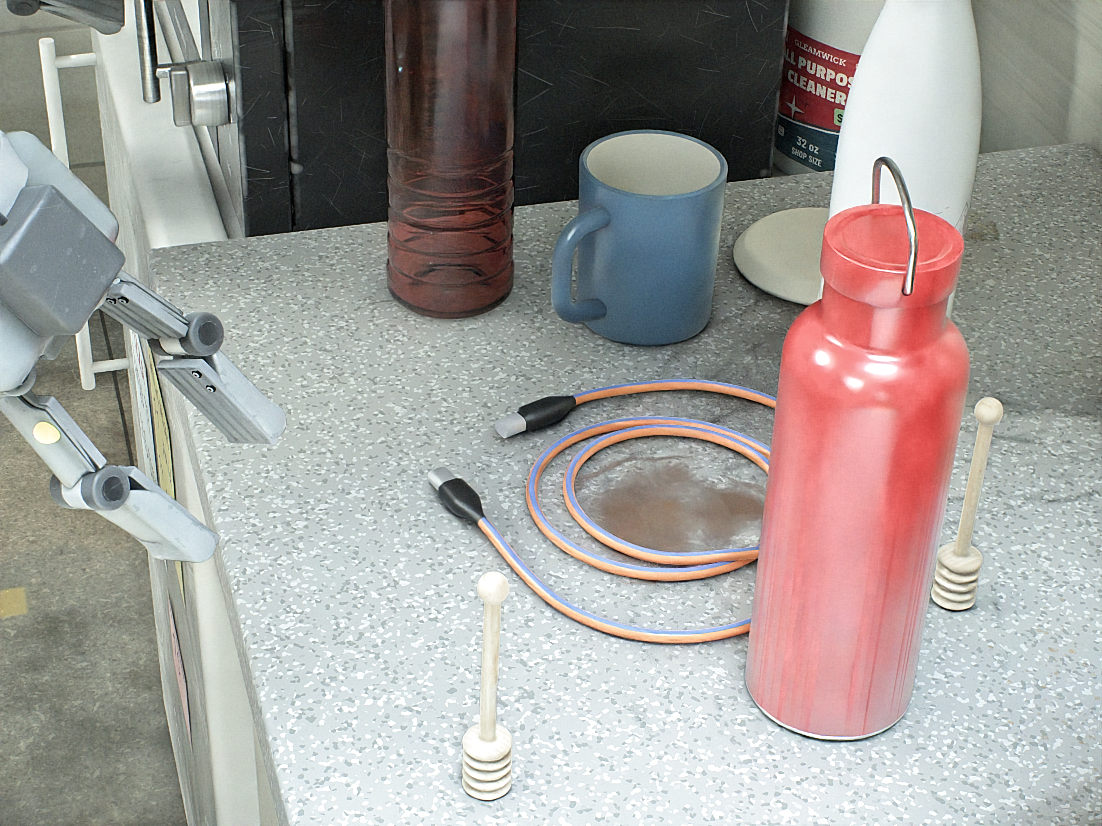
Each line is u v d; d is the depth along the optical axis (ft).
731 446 3.320
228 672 4.534
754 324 3.668
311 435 3.334
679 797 2.673
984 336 3.659
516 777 2.694
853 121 3.195
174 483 4.613
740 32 4.151
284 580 3.020
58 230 1.945
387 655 2.888
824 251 2.439
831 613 2.634
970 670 2.902
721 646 2.928
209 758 4.765
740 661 2.902
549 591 2.982
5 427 8.433
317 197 4.084
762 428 3.393
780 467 2.588
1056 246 3.945
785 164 4.544
